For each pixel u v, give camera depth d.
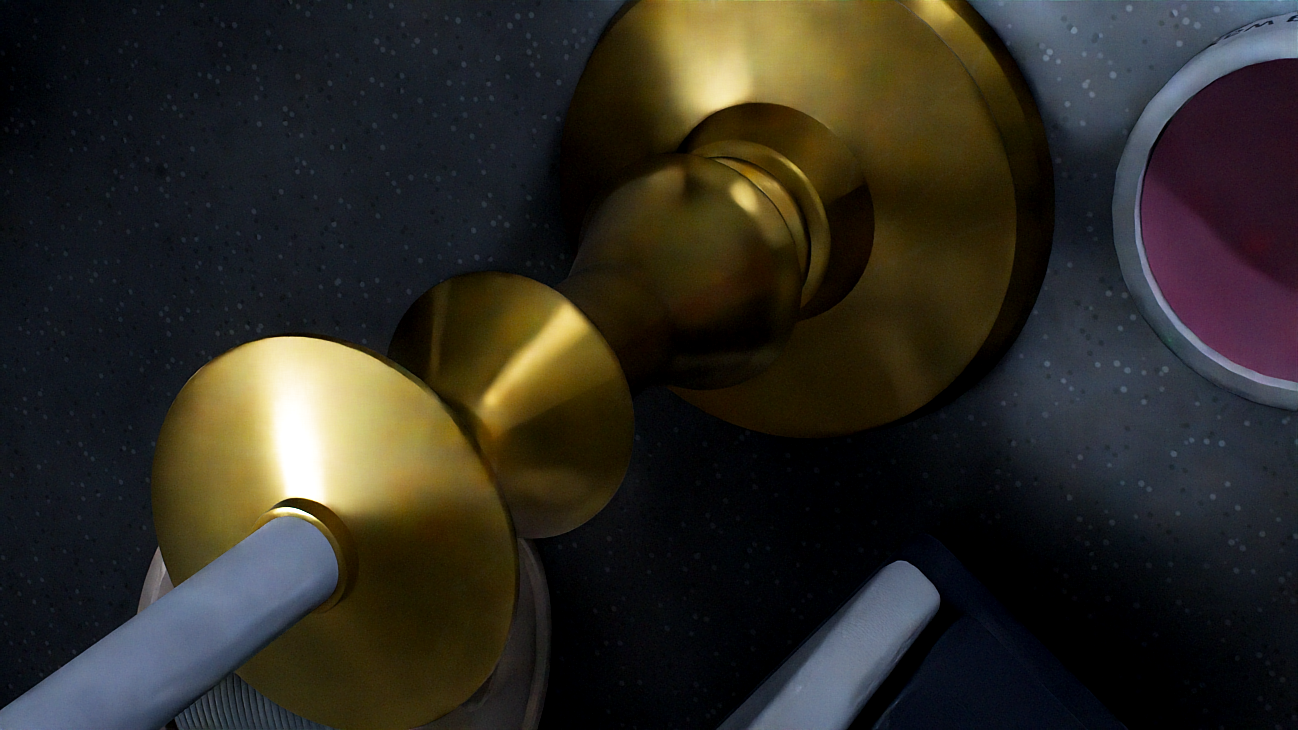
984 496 0.443
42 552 0.542
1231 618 0.431
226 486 0.305
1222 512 0.425
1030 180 0.415
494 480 0.292
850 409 0.434
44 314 0.521
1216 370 0.400
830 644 0.399
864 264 0.419
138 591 0.534
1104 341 0.425
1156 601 0.435
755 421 0.443
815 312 0.424
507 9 0.453
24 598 0.549
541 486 0.334
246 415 0.302
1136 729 0.445
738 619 0.473
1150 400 0.424
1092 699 0.432
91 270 0.512
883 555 0.455
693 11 0.423
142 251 0.505
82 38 0.495
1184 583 0.432
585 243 0.384
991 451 0.440
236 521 0.306
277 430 0.300
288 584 0.288
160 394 0.515
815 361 0.432
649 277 0.369
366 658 0.305
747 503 0.464
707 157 0.407
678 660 0.481
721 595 0.473
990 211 0.412
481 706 0.469
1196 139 0.393
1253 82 0.386
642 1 0.428
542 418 0.330
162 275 0.505
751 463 0.461
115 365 0.518
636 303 0.362
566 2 0.448
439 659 0.302
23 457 0.536
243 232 0.493
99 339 0.517
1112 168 0.415
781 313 0.388
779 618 0.469
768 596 0.468
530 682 0.486
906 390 0.428
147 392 0.516
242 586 0.282
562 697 0.496
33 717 0.253
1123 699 0.444
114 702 0.260
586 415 0.333
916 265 0.418
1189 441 0.424
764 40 0.417
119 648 0.266
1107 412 0.428
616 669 0.488
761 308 0.384
